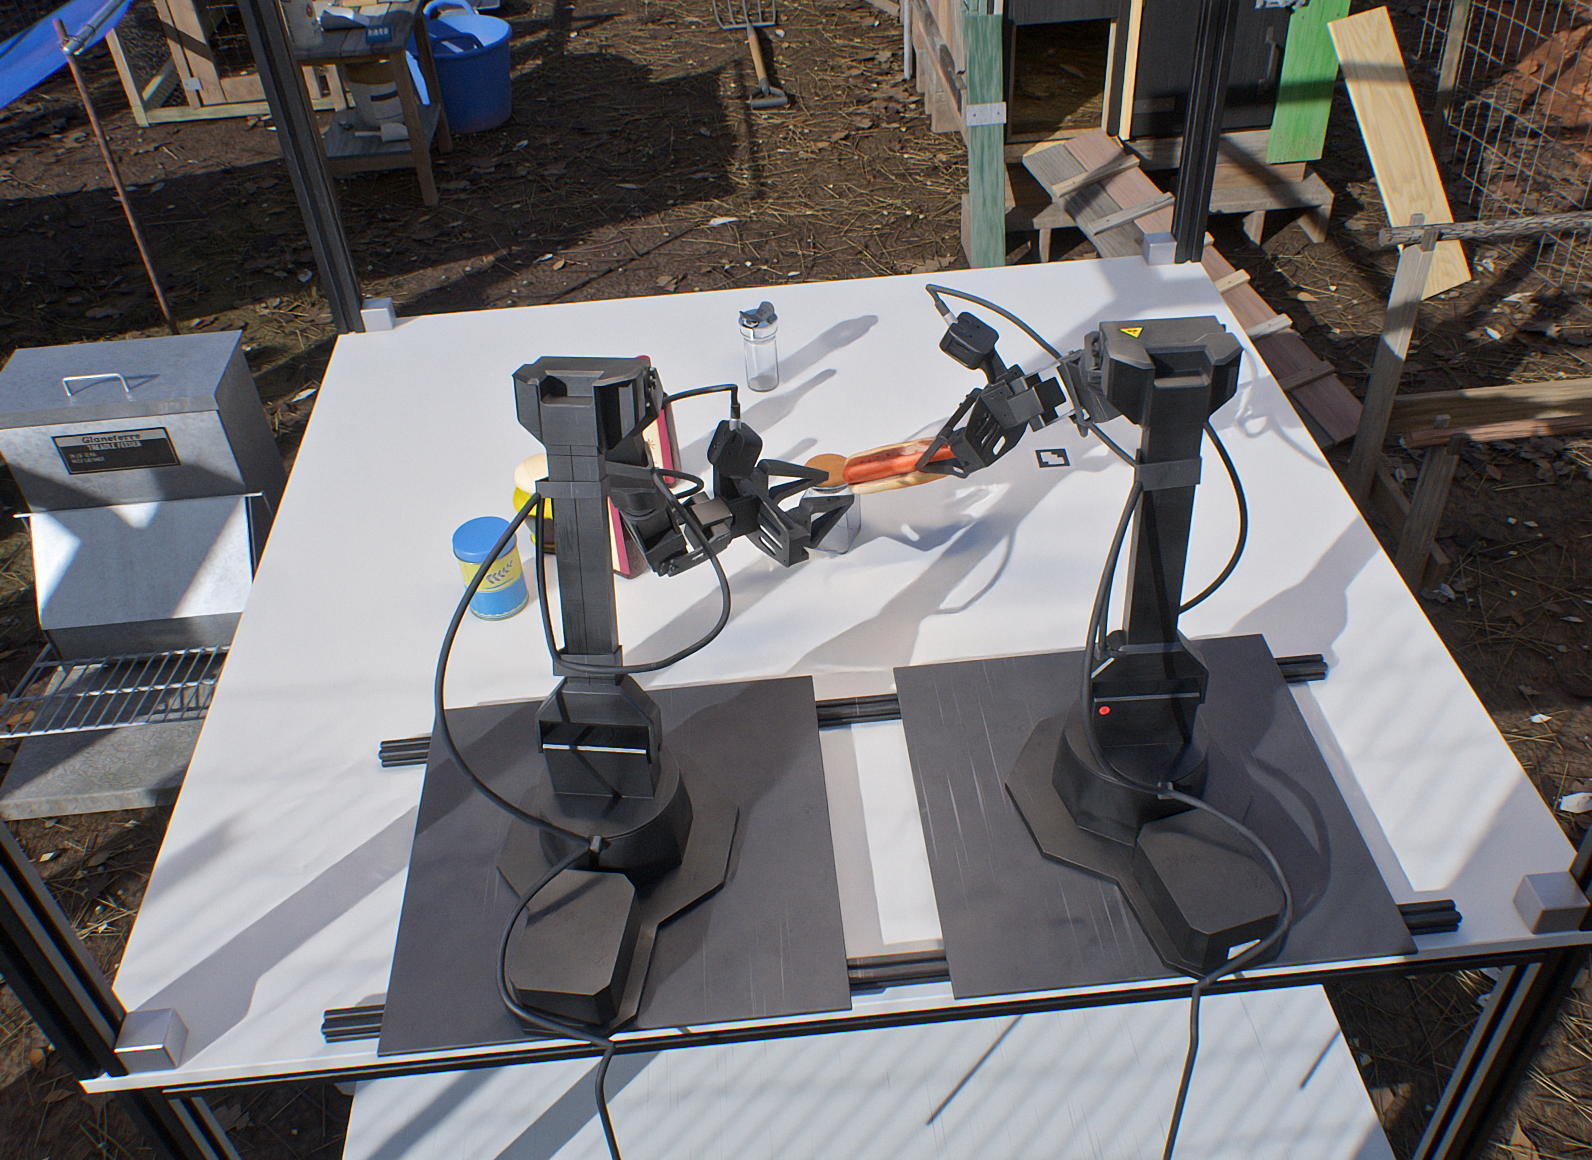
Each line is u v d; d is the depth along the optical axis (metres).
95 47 5.580
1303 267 3.719
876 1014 1.178
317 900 1.247
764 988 1.124
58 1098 2.027
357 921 1.227
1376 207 3.979
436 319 2.049
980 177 3.559
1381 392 2.620
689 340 1.966
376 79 4.233
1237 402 1.778
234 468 2.514
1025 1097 1.714
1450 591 2.709
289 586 1.590
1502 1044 1.284
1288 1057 1.737
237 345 2.557
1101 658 1.132
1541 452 3.037
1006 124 3.632
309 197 1.897
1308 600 1.485
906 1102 1.717
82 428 2.435
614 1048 1.075
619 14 5.594
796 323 1.987
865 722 1.378
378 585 1.583
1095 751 1.045
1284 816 1.231
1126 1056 1.749
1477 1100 1.347
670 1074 1.762
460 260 4.013
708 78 5.008
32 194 4.522
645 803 1.174
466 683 1.452
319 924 1.226
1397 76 3.546
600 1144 1.695
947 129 4.535
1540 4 5.141
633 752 1.143
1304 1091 1.702
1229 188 3.801
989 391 1.401
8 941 1.012
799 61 5.090
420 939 1.177
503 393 1.883
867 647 1.463
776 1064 1.765
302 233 4.200
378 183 4.454
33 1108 2.022
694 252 3.978
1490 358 3.337
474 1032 1.107
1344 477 3.018
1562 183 4.020
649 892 1.192
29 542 3.078
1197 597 1.184
